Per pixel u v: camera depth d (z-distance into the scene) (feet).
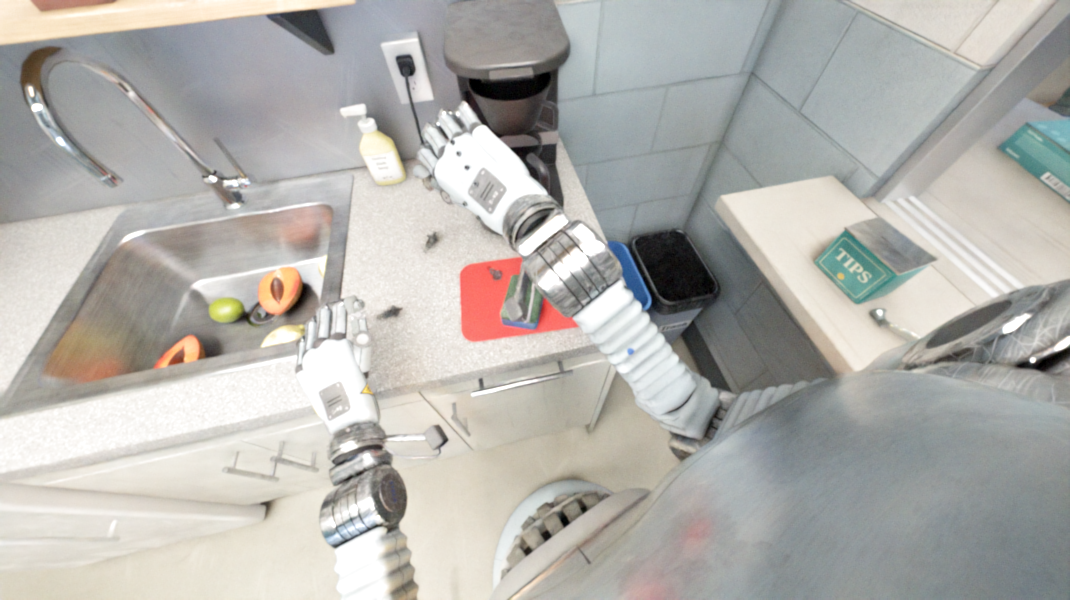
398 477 1.402
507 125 1.933
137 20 1.495
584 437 4.547
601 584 0.297
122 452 1.833
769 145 3.054
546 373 2.575
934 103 1.926
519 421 3.440
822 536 0.210
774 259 2.135
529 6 1.990
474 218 2.615
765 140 3.085
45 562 3.371
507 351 2.006
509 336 2.046
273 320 2.825
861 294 1.891
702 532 0.274
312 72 2.387
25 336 2.166
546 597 0.358
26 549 2.883
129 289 2.587
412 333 2.091
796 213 2.344
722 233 3.907
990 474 0.203
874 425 0.288
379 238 2.532
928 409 0.285
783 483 0.272
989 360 0.436
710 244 4.163
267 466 2.910
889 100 2.127
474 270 2.327
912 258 1.740
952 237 2.186
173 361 2.456
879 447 0.256
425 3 2.222
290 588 3.788
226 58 2.230
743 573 0.215
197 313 2.892
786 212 2.352
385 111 2.685
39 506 2.261
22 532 2.518
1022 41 1.639
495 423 3.320
